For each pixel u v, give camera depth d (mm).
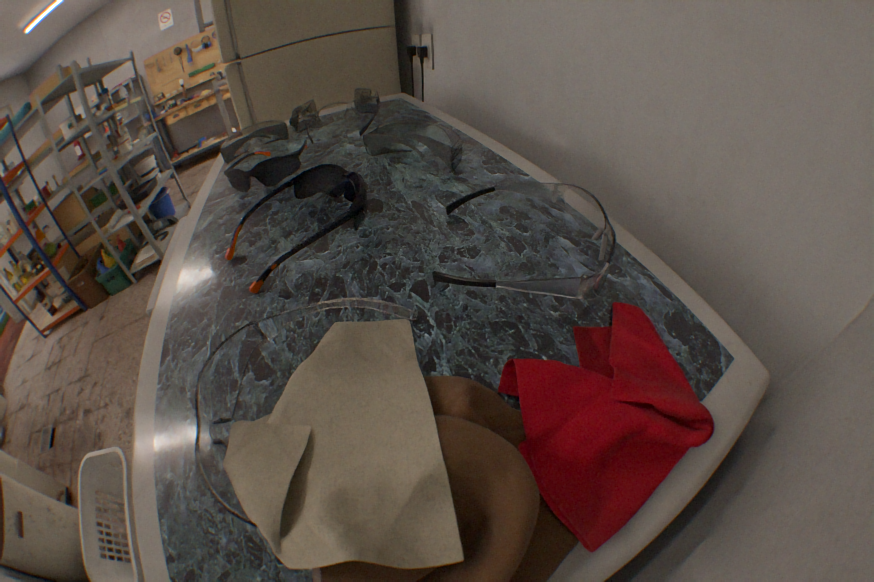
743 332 273
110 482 524
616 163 399
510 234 303
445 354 212
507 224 315
